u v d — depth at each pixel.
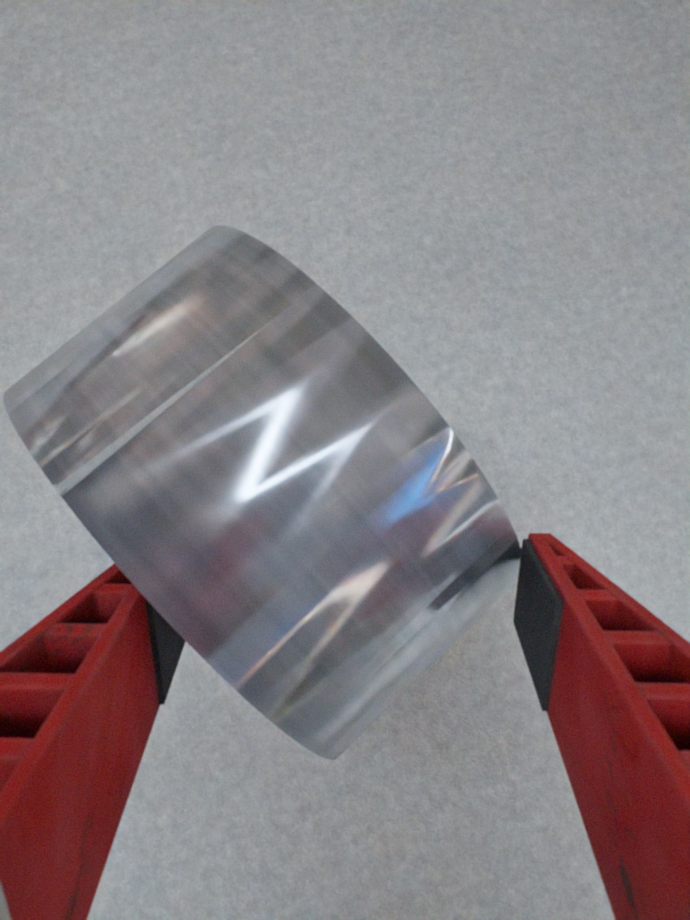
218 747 0.261
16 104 0.342
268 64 0.351
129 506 0.096
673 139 0.343
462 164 0.336
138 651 0.099
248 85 0.347
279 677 0.100
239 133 0.339
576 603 0.097
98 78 0.347
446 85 0.350
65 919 0.074
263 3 0.363
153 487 0.097
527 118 0.345
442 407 0.301
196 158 0.335
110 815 0.087
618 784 0.079
